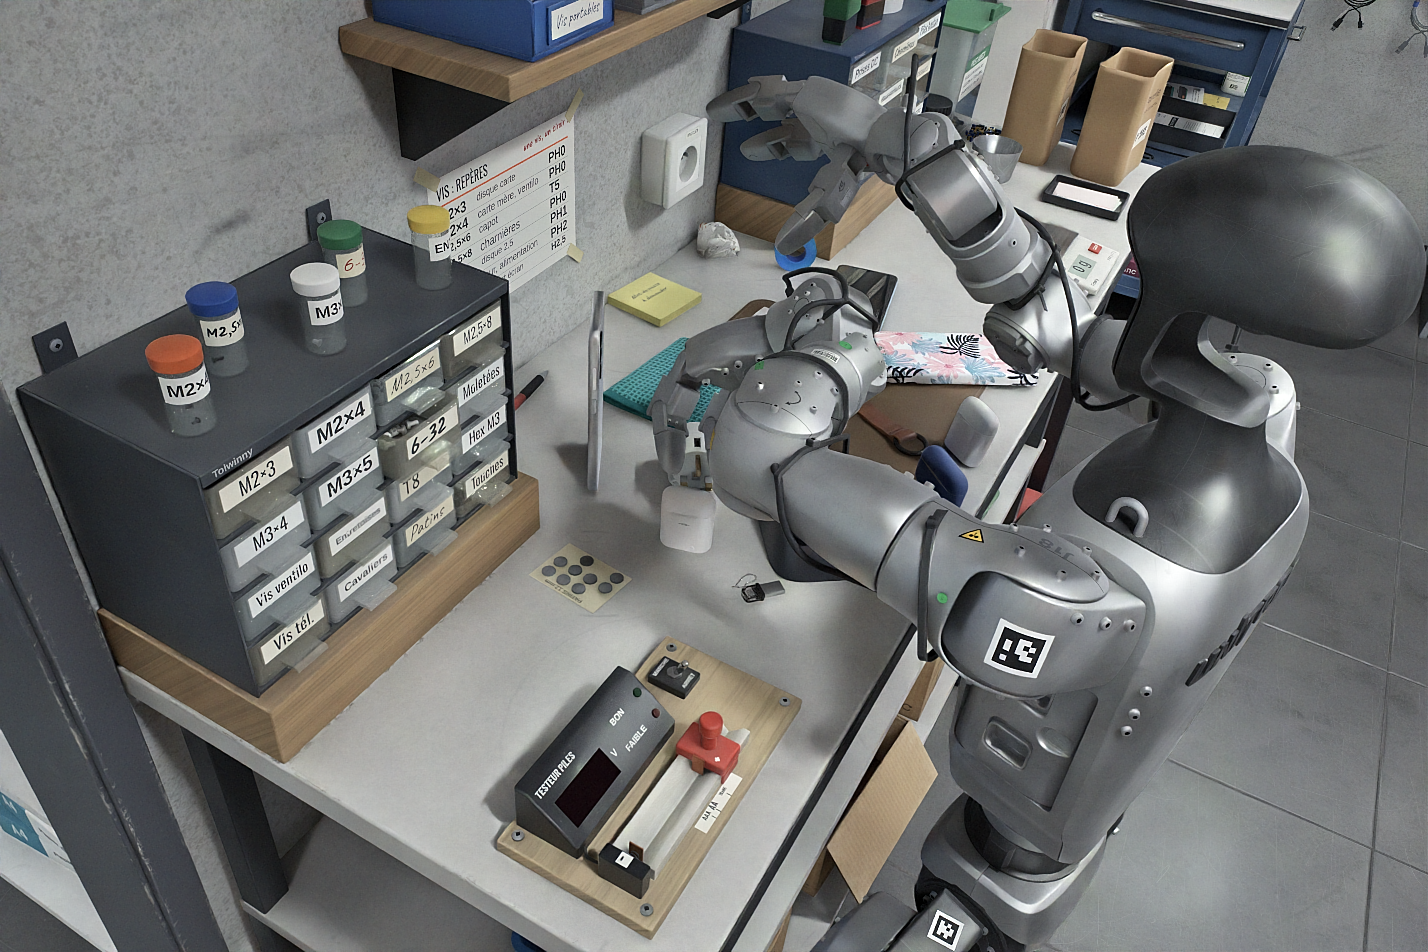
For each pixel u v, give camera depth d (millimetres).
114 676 786
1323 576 2312
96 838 906
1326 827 1820
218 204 730
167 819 892
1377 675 2100
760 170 1346
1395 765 1933
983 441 1029
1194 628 591
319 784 728
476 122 807
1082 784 675
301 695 726
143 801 859
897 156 816
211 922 996
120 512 664
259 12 704
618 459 1022
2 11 567
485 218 988
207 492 664
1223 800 1847
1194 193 537
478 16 732
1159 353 642
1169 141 2966
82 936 1437
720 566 920
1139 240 553
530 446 1027
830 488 615
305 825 1094
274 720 710
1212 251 528
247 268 771
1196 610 589
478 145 945
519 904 673
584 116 1072
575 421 1063
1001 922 840
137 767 840
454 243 962
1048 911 833
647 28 834
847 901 1651
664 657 811
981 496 1020
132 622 747
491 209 991
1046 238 834
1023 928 832
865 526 602
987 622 572
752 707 791
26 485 667
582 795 695
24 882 1473
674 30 1161
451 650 827
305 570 705
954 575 575
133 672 785
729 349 840
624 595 885
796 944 1435
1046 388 1172
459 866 690
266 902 992
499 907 680
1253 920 1677
